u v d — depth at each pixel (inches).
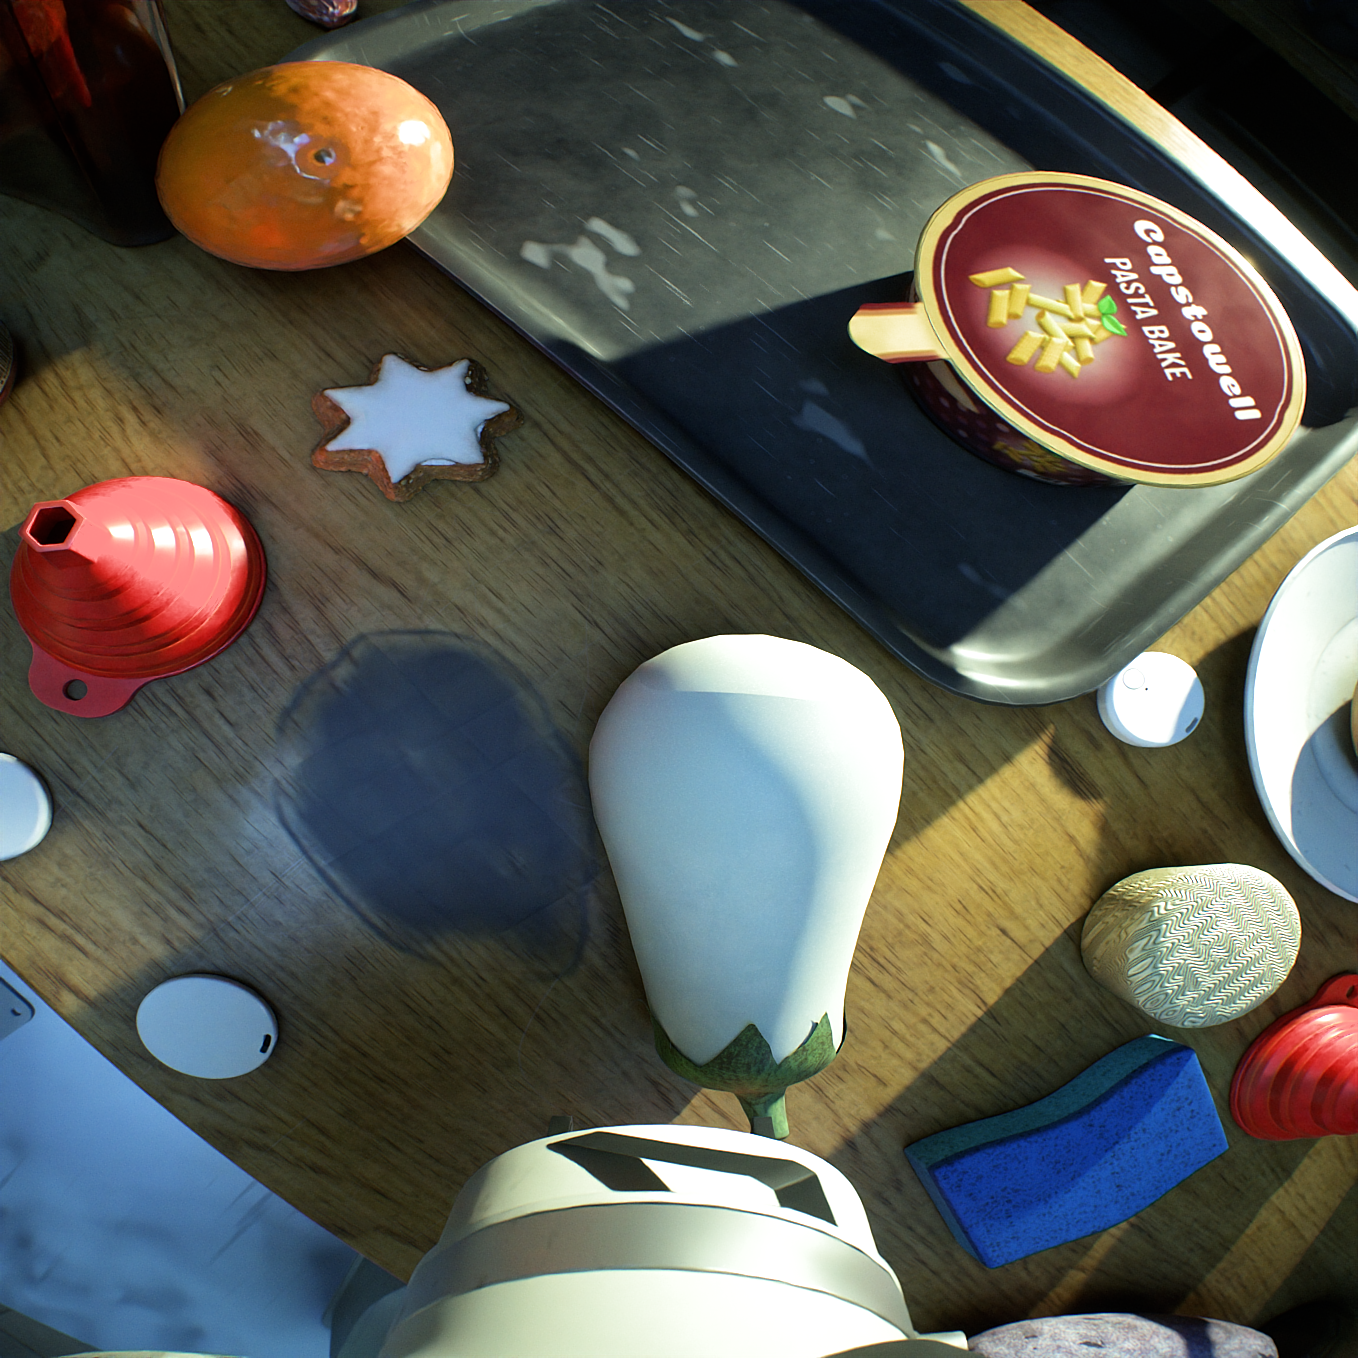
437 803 12.19
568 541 12.78
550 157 13.09
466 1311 4.47
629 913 11.07
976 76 14.67
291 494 12.21
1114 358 12.03
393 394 12.13
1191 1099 12.58
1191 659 14.29
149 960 11.37
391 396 12.13
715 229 13.42
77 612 9.98
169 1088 11.21
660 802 10.04
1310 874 13.58
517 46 13.19
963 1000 13.18
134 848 11.48
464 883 12.15
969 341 11.62
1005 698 12.71
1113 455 11.83
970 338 11.63
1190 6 58.14
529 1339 4.05
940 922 13.21
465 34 13.01
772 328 13.41
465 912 12.12
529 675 12.55
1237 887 12.04
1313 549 14.06
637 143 13.35
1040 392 11.74
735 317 13.33
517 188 12.95
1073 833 13.68
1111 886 13.73
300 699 12.00
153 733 11.65
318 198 9.32
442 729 12.28
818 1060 10.87
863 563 13.29
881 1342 4.07
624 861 10.66
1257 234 14.54
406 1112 11.74
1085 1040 13.48
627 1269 4.70
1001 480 13.81
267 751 11.89
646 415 12.20
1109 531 14.06
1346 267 63.78
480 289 11.98
